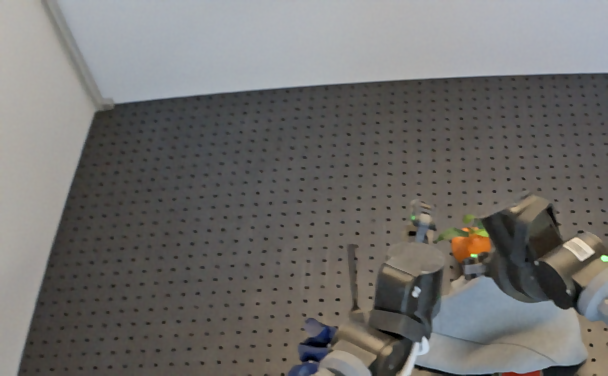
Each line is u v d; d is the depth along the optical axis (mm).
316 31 1366
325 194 1333
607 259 736
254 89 1471
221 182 1351
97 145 1407
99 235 1296
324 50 1404
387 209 1315
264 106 1447
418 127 1412
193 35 1347
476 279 1052
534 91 1459
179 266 1260
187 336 1192
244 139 1404
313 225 1299
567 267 728
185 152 1390
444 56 1435
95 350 1180
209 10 1304
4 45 1116
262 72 1436
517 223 764
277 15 1328
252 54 1398
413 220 891
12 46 1140
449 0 1328
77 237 1295
